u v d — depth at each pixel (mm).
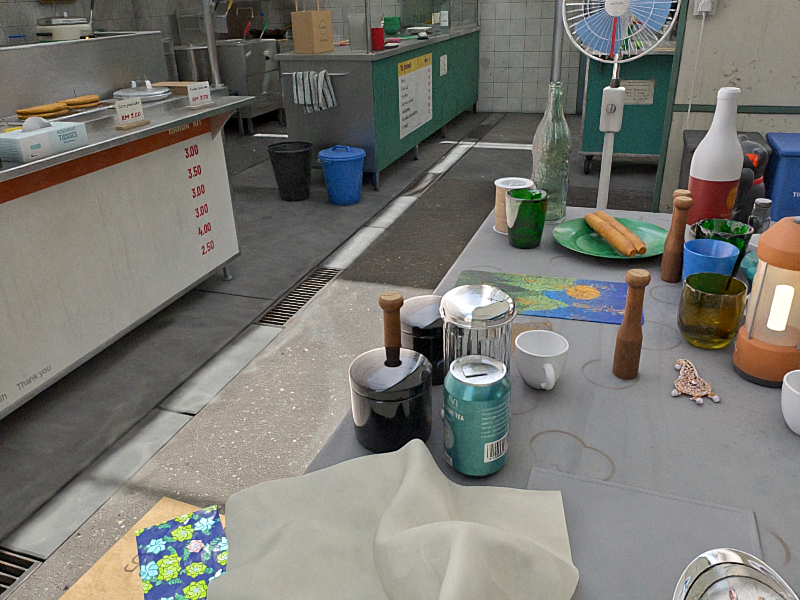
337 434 720
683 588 444
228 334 2492
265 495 623
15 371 1885
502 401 608
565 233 1236
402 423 665
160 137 2363
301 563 535
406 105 4517
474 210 3786
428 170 4657
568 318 949
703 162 1106
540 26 6261
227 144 5692
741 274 1076
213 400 2087
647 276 746
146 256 2363
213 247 2755
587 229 1266
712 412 735
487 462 631
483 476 642
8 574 1477
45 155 1715
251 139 5857
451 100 5654
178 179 2486
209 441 1896
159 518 1617
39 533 1588
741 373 793
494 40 6451
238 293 2833
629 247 1102
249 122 5973
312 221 3696
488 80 6631
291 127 4207
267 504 616
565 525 563
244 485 1720
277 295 2801
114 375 2246
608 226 1189
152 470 1787
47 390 2172
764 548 558
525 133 5722
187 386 2167
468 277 1095
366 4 3738
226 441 1893
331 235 3473
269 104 6205
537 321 948
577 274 1097
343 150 3908
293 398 2084
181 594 1408
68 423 1998
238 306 2714
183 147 2493
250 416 2002
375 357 694
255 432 1928
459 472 646
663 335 899
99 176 2106
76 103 2088
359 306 2678
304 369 2242
